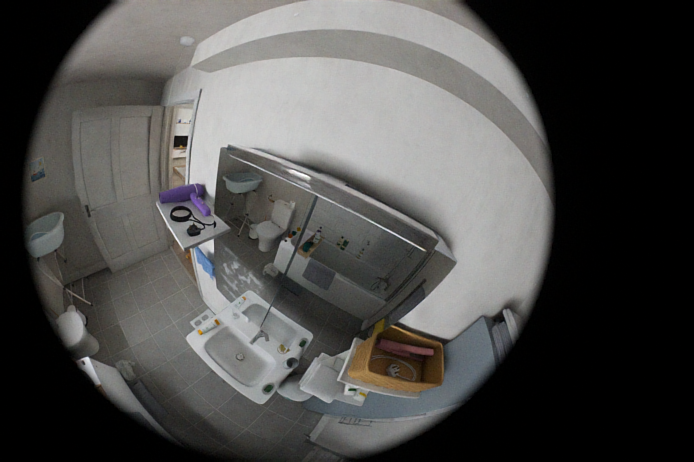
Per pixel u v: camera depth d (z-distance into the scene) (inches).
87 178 23.85
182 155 228.48
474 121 5.70
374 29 5.25
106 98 20.81
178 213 23.08
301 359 28.72
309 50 11.27
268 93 16.90
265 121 18.15
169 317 41.83
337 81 12.38
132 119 33.89
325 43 9.22
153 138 46.05
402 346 11.40
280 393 25.20
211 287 44.04
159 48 13.38
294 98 15.36
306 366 28.98
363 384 8.24
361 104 11.96
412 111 9.50
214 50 13.82
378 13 4.23
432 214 10.52
